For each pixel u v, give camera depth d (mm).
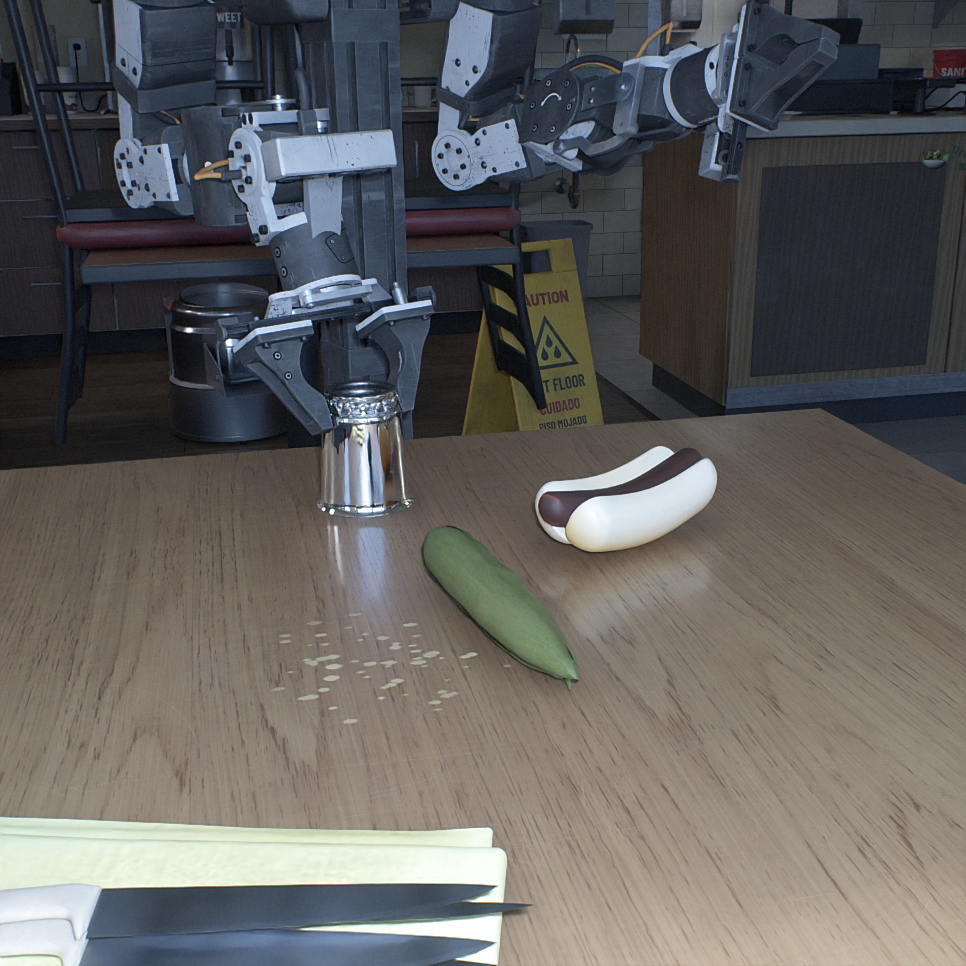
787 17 907
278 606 724
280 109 872
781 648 662
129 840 484
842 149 3389
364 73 1016
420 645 672
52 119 4456
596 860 487
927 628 683
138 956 411
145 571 779
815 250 3459
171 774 552
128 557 802
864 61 3676
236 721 596
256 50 2528
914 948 436
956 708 598
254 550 810
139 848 478
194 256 2138
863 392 3636
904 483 921
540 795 531
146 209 2221
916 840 497
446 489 923
